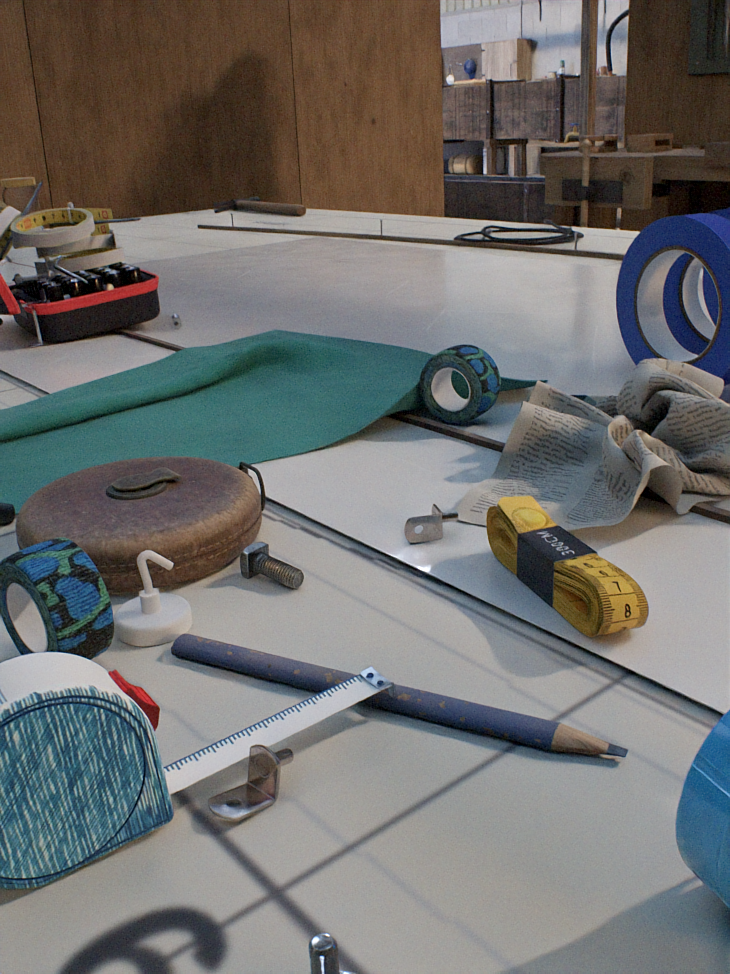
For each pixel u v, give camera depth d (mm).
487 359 603
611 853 259
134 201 3889
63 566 343
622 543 437
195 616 398
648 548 431
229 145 4099
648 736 307
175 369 788
